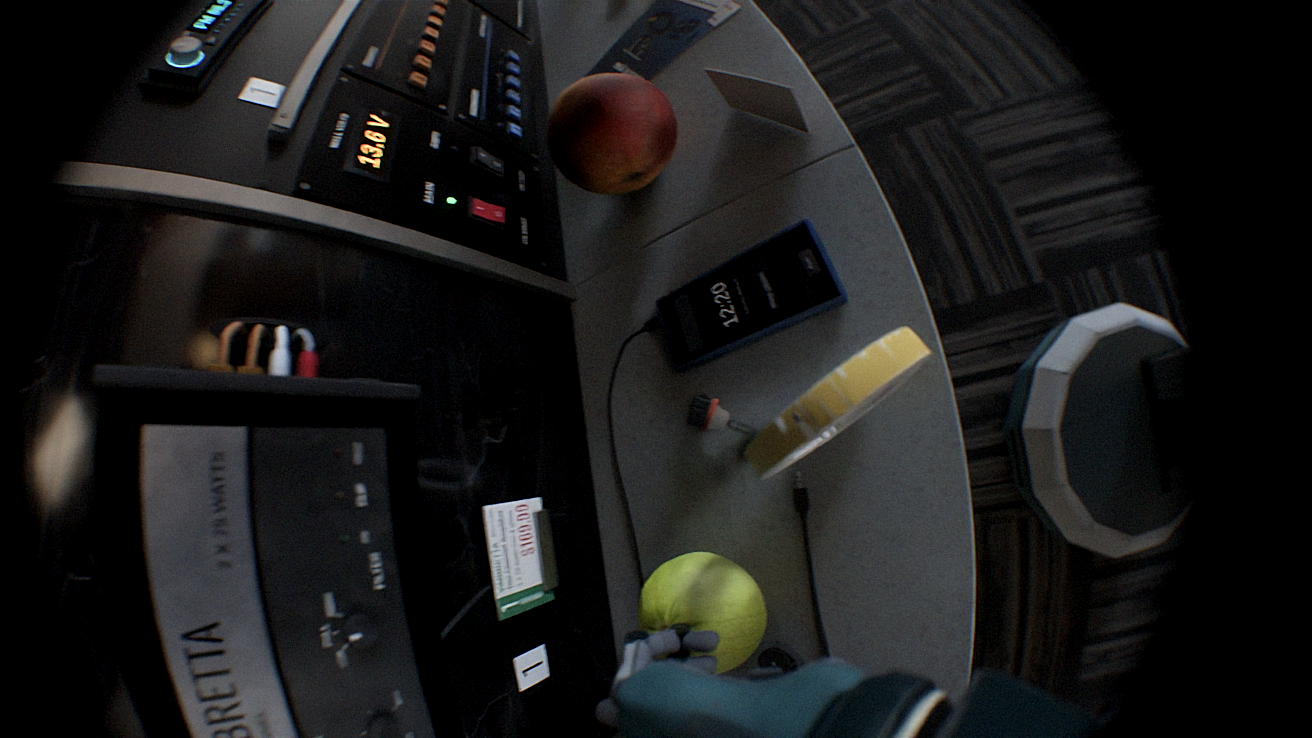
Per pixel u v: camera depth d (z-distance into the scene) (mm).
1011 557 616
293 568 143
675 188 334
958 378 746
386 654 165
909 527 201
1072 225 479
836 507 236
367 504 180
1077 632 437
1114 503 333
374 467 187
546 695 289
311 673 133
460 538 271
